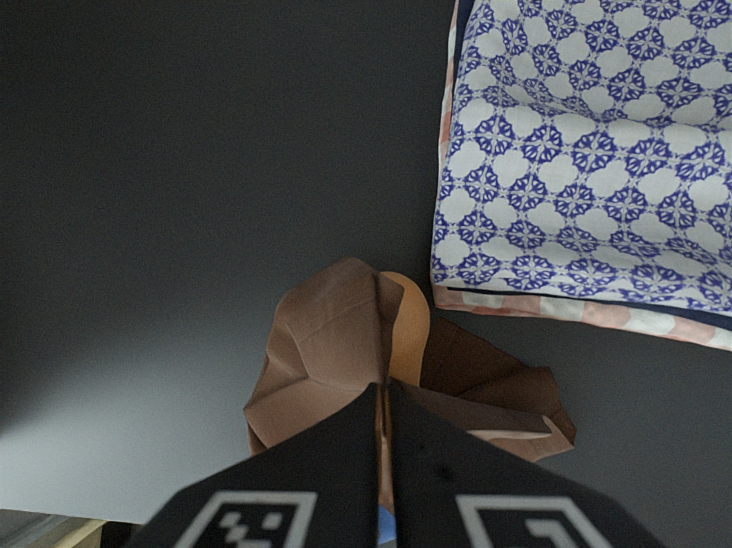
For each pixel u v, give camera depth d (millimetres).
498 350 193
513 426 127
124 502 212
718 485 170
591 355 187
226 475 53
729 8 166
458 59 192
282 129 238
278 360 184
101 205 249
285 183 231
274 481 51
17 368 238
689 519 170
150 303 231
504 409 150
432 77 228
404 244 212
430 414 80
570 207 159
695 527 169
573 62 178
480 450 60
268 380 200
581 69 178
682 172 147
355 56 239
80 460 220
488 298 176
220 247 230
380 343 115
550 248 148
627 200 155
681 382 179
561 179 157
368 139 227
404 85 230
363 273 153
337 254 218
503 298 173
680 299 132
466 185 158
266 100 243
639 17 174
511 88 165
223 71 253
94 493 215
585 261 139
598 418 182
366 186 222
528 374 177
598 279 136
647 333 169
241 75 250
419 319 151
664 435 177
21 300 246
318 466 55
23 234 255
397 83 231
